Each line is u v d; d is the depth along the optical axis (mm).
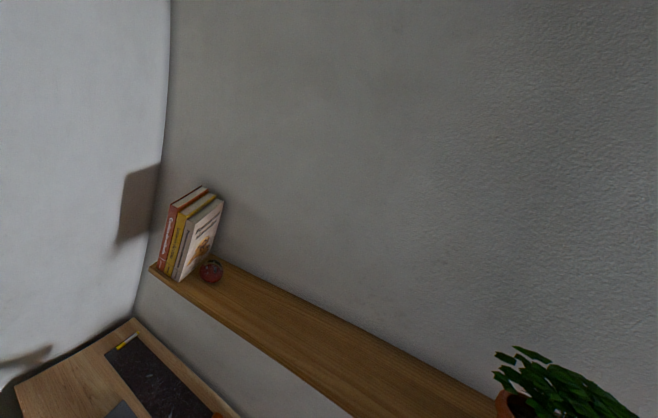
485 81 132
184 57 731
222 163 592
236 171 552
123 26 654
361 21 309
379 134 271
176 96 752
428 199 179
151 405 364
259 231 460
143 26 702
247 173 524
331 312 253
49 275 537
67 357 583
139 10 691
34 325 503
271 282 390
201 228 483
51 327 540
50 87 532
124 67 662
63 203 561
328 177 348
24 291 490
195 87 692
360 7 308
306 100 416
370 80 295
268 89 500
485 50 132
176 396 383
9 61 475
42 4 511
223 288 414
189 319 557
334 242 300
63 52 548
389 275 195
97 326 668
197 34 691
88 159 602
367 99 299
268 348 230
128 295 762
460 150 153
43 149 526
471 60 148
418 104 215
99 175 627
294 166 421
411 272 169
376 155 270
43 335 521
